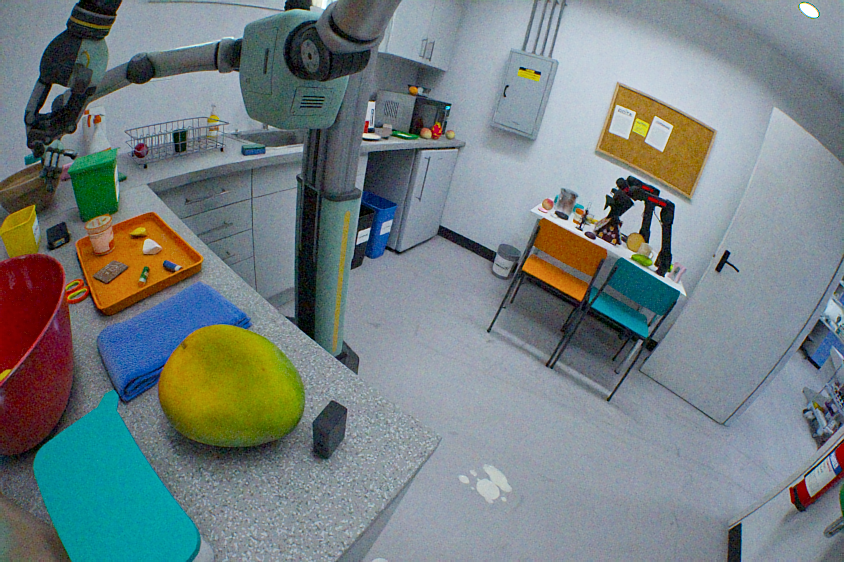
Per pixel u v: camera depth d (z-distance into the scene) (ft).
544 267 6.449
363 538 1.033
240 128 5.120
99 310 1.270
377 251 8.025
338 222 3.007
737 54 3.267
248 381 0.871
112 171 1.882
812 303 3.163
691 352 5.529
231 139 4.513
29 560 0.204
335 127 2.520
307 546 0.787
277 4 4.067
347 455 1.090
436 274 8.119
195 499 0.793
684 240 5.894
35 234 1.400
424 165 7.228
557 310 7.941
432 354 5.843
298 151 4.298
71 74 0.533
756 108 3.538
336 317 3.754
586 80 5.865
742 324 4.540
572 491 3.928
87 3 0.405
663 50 4.425
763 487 3.619
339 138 2.565
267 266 5.042
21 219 1.352
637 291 4.720
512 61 6.391
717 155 4.666
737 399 4.881
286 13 1.526
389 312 6.563
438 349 5.978
